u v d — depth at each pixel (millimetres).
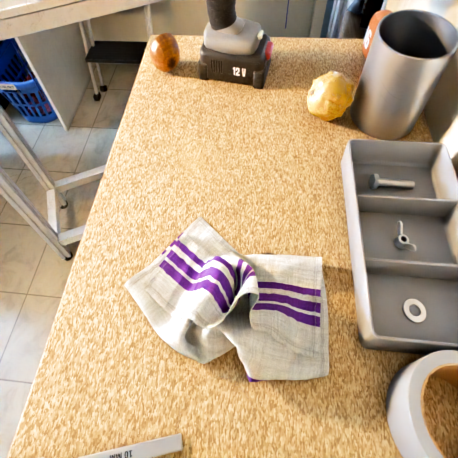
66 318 368
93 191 1612
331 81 444
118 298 377
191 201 439
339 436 302
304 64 568
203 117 516
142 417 317
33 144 1787
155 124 513
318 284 367
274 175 453
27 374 1210
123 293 380
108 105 1914
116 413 320
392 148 429
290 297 361
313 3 1706
